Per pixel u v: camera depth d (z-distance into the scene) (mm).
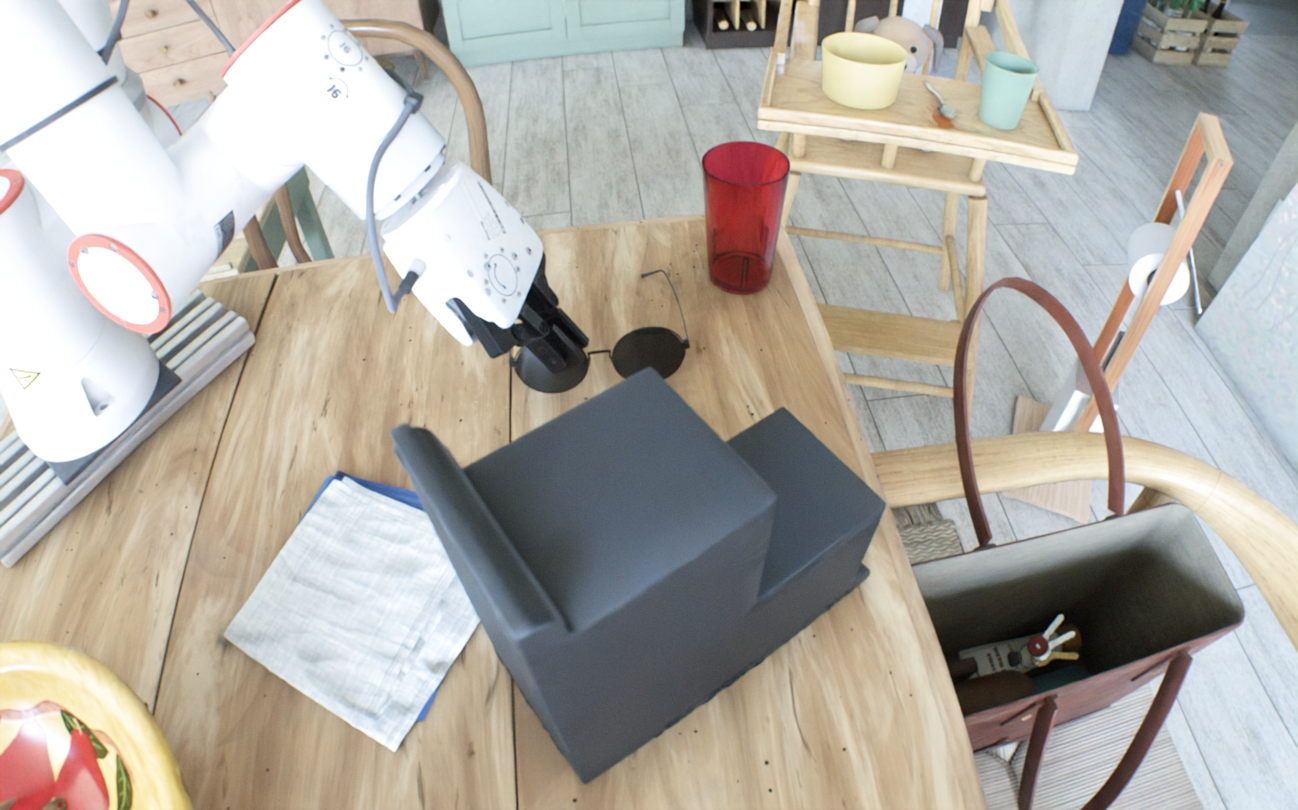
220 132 424
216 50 2476
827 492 402
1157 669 526
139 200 368
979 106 957
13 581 498
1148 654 635
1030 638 740
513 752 425
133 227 369
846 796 399
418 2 2516
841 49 973
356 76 410
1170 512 589
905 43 1113
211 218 417
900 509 1420
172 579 503
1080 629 750
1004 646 745
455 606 485
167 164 387
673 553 274
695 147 2324
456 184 485
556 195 2165
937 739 417
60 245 472
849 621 473
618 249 738
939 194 2132
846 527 388
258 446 587
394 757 422
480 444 581
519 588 246
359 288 718
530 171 2263
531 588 248
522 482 296
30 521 510
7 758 355
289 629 469
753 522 288
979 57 1125
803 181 2179
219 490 558
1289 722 1058
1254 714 1075
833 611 479
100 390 536
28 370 478
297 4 379
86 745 355
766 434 429
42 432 513
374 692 442
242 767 412
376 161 408
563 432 311
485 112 2558
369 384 629
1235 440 1484
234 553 519
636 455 303
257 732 429
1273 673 1119
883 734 422
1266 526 551
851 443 569
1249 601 1219
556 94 2624
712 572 297
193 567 510
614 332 658
